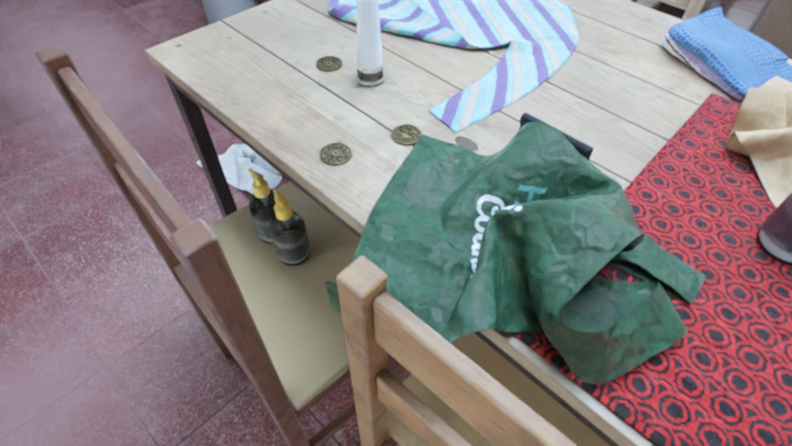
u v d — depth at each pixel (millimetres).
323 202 626
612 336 431
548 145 561
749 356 472
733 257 551
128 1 2528
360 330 422
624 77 794
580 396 448
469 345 812
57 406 1171
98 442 1120
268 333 819
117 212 1579
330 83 768
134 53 2204
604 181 554
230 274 452
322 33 869
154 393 1196
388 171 639
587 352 427
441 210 589
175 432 1137
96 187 1650
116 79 2068
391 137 684
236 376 1228
